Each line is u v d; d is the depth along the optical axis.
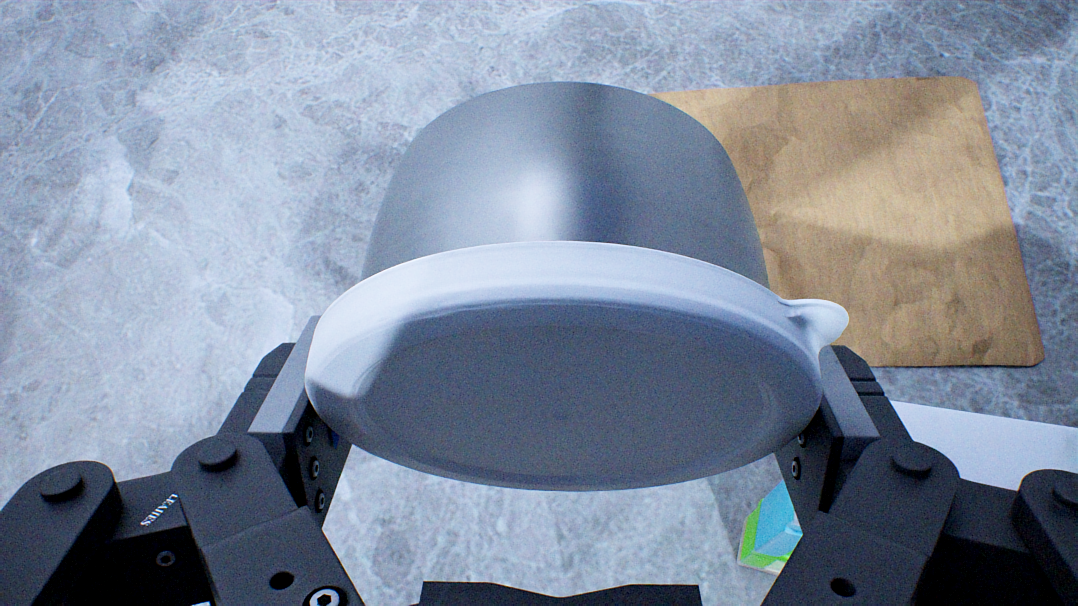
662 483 0.145
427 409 0.121
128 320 0.421
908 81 0.443
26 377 0.411
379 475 0.377
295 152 0.459
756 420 0.121
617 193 0.103
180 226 0.443
